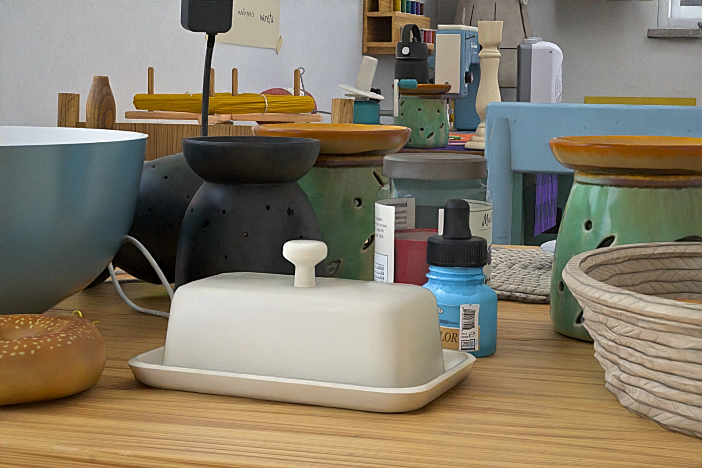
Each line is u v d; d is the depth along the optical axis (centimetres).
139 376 74.6
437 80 329.7
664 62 443.1
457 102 353.7
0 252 79.9
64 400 71.9
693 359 64.2
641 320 65.8
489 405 72.0
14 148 78.5
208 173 93.6
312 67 335.3
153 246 102.6
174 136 182.0
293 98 222.9
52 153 80.1
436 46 328.9
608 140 96.2
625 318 66.9
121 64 235.1
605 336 70.3
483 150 276.2
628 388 69.9
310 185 102.3
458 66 328.0
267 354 72.9
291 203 94.0
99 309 98.6
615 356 70.0
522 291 104.3
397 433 66.3
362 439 65.1
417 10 402.2
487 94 276.4
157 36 248.6
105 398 72.4
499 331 92.3
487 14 419.7
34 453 63.6
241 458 61.7
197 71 266.9
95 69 226.0
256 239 92.2
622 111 165.9
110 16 230.4
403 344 71.3
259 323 73.1
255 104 217.7
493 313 84.2
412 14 396.7
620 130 166.2
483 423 68.3
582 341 89.3
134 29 239.4
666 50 442.5
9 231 79.7
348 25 362.8
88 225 83.7
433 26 456.6
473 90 352.0
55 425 66.9
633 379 68.7
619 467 61.1
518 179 274.3
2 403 69.5
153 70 227.4
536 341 89.4
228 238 92.3
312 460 61.5
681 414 66.0
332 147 100.9
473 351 83.4
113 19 231.5
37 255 81.5
